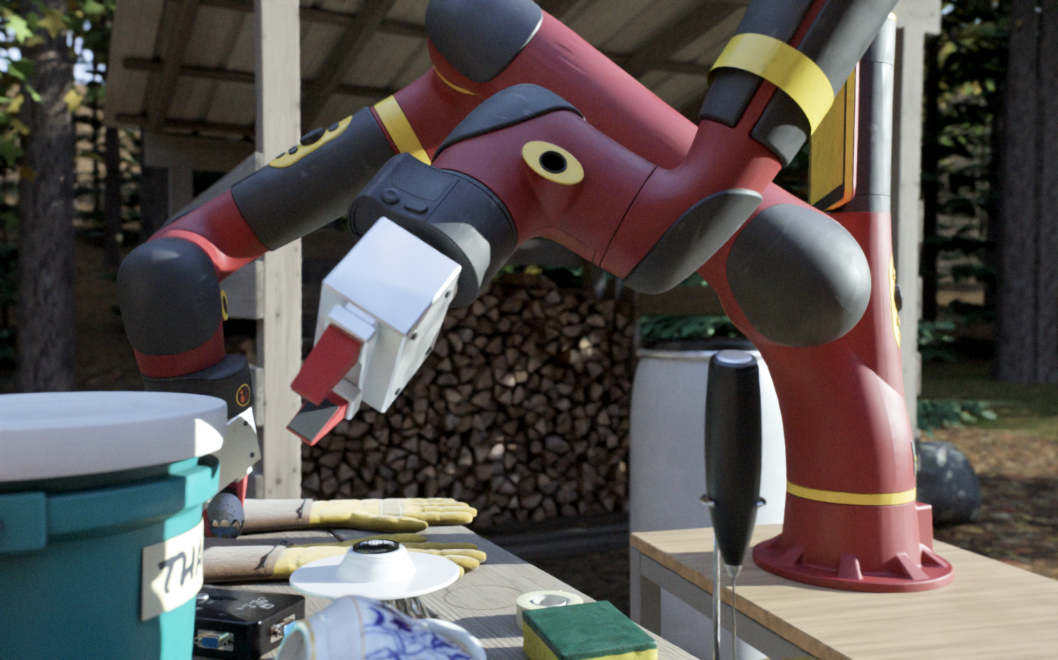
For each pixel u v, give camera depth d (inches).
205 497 22.78
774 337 36.01
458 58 36.50
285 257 93.32
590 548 165.38
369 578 26.01
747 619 37.89
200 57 148.03
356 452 168.01
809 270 33.97
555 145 26.62
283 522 43.73
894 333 41.87
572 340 185.07
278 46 92.75
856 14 25.64
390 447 170.04
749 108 25.96
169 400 25.58
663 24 146.34
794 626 34.80
